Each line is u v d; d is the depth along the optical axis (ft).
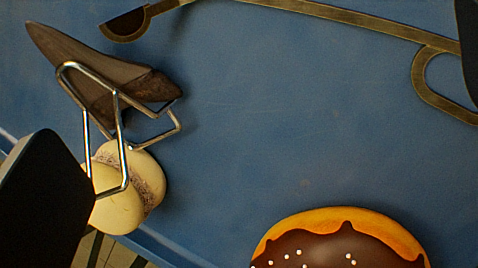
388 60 0.488
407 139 0.541
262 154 0.654
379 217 0.580
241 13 0.526
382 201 0.620
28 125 0.855
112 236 0.889
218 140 0.670
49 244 0.227
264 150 0.647
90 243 5.664
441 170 0.547
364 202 0.634
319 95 0.556
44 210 0.232
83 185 0.278
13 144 0.910
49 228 0.231
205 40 0.570
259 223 0.752
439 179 0.556
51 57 0.558
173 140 0.708
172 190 0.788
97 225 0.702
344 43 0.498
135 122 0.717
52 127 0.821
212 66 0.591
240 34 0.545
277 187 0.683
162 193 0.760
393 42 0.472
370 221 0.571
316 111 0.572
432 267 0.662
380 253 0.538
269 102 0.592
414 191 0.586
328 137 0.590
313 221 0.603
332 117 0.568
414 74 0.472
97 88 0.597
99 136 0.777
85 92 0.609
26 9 0.656
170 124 0.688
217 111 0.636
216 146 0.679
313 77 0.543
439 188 0.565
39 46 0.542
